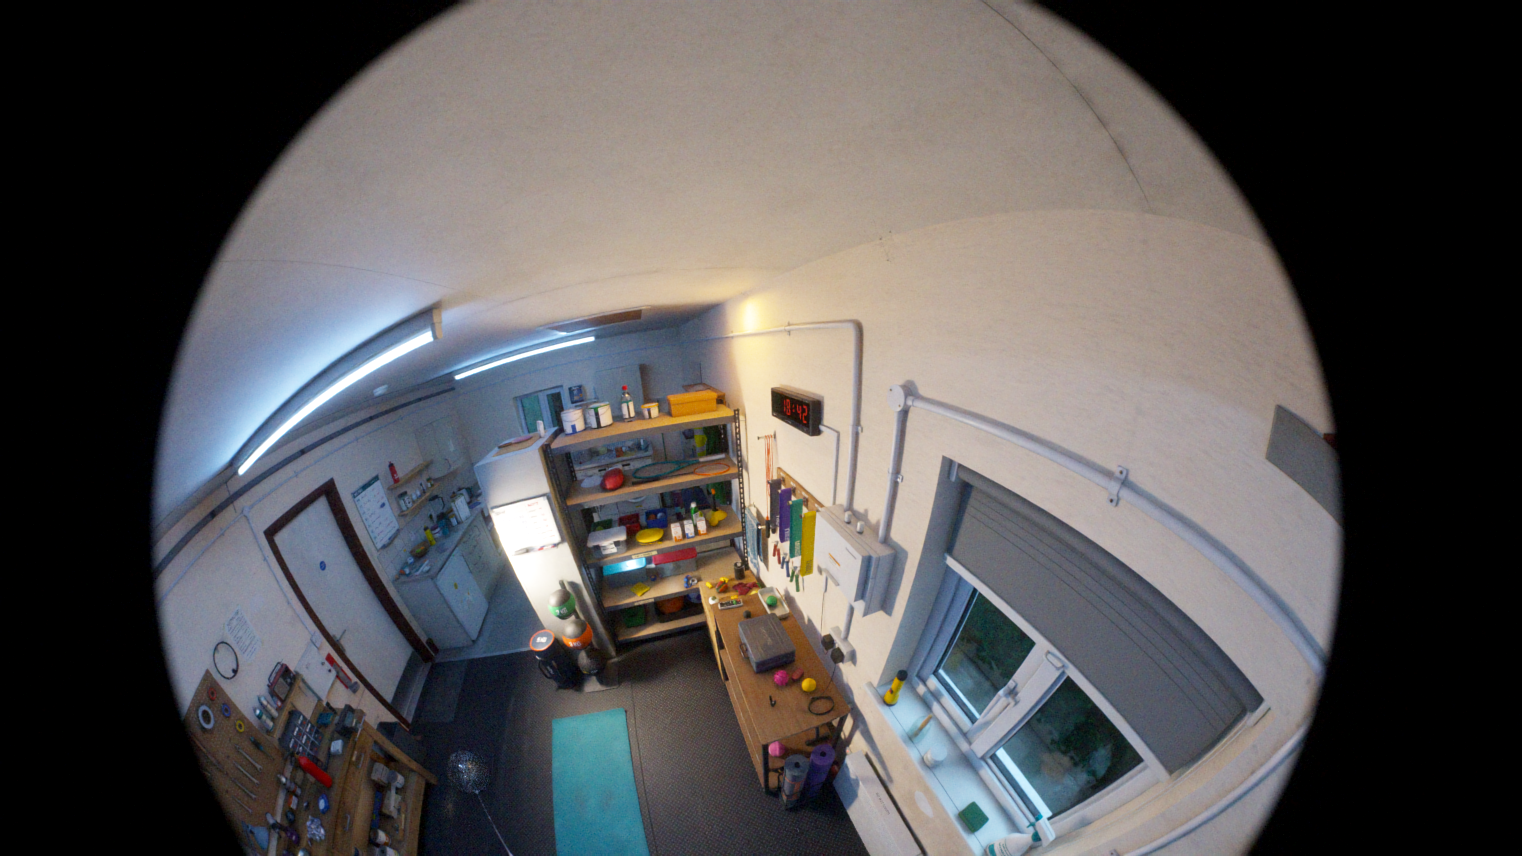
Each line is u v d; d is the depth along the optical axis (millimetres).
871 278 701
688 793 1639
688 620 2778
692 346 3373
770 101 156
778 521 1704
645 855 1265
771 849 1320
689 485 2146
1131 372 227
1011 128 99
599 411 1947
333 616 1209
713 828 1443
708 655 2606
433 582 2173
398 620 1990
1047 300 317
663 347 4195
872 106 144
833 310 908
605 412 1976
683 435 4920
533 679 2329
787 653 1473
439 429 2758
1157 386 192
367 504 1754
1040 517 481
